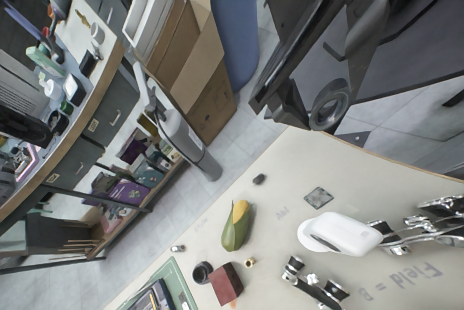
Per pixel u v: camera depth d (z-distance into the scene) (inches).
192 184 57.67
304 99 16.01
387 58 13.73
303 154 12.01
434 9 13.32
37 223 56.81
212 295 13.25
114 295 64.73
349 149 10.73
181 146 34.29
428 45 12.92
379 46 14.16
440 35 12.81
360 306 9.02
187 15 40.73
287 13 5.73
